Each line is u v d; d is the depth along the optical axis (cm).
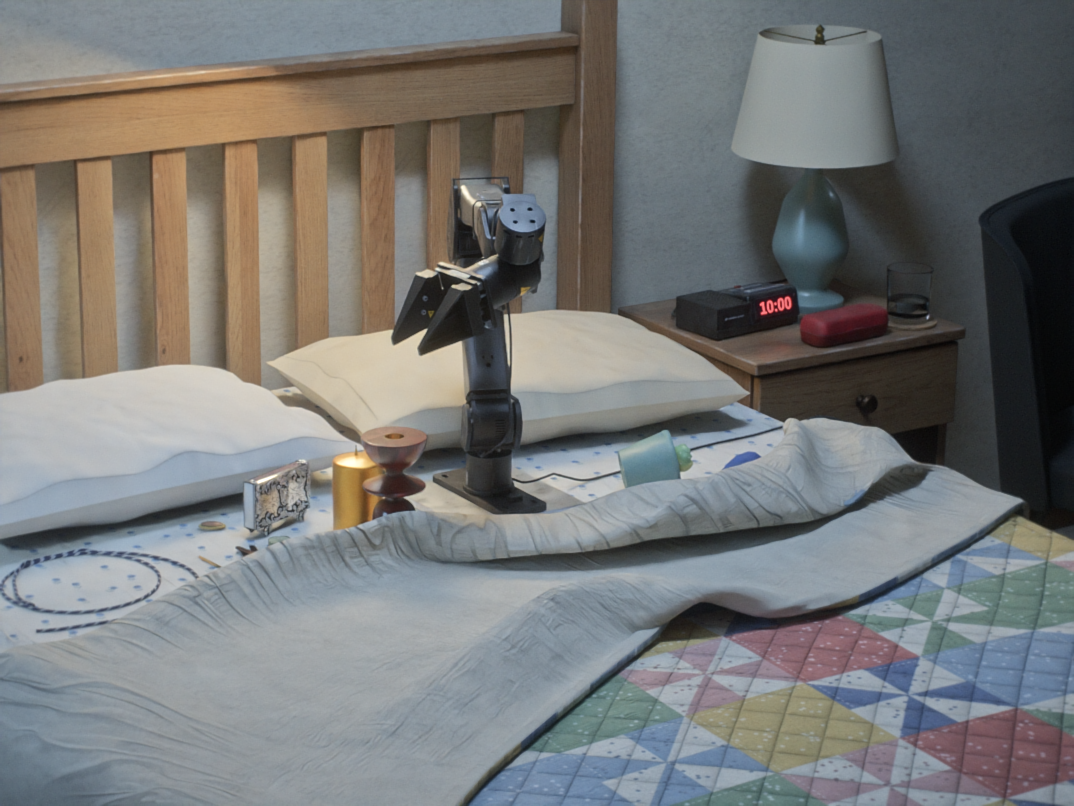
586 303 457.8
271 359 437.7
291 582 335.4
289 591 334.5
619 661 318.3
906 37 492.7
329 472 389.2
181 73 407.1
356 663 317.6
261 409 381.6
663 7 461.8
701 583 329.8
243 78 414.1
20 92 393.7
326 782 286.7
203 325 429.3
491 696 304.5
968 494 375.4
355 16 429.9
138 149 407.6
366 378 396.4
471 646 311.1
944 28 497.1
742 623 333.8
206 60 417.7
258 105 416.7
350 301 443.0
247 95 415.2
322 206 428.2
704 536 360.1
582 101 446.8
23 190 400.0
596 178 452.3
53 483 353.5
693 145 472.8
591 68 446.0
